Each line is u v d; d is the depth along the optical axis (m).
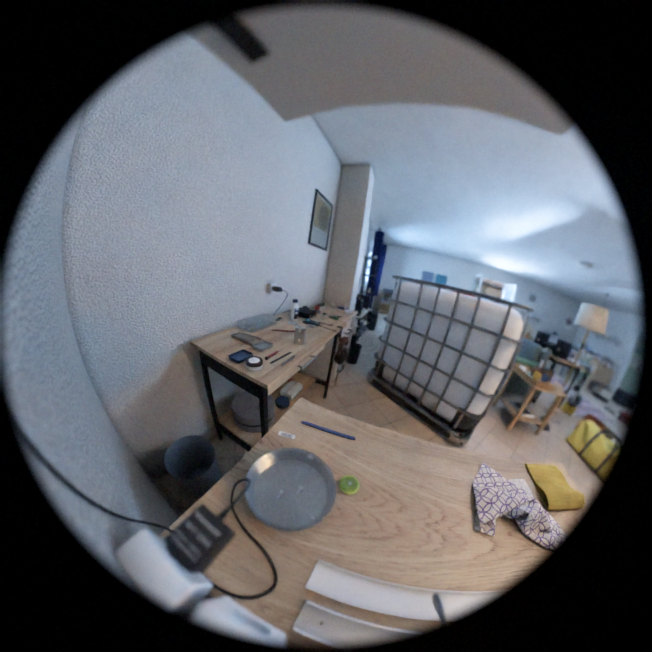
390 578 0.101
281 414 1.087
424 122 0.765
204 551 0.071
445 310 1.195
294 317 1.240
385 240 5.272
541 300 3.668
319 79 0.072
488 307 0.928
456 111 0.554
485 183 1.155
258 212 0.913
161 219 0.470
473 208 1.743
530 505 0.125
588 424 0.560
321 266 1.919
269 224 1.029
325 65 0.058
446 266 5.068
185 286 0.659
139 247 0.432
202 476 0.517
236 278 0.926
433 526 0.168
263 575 0.102
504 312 0.835
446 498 0.214
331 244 1.987
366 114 0.843
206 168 0.537
